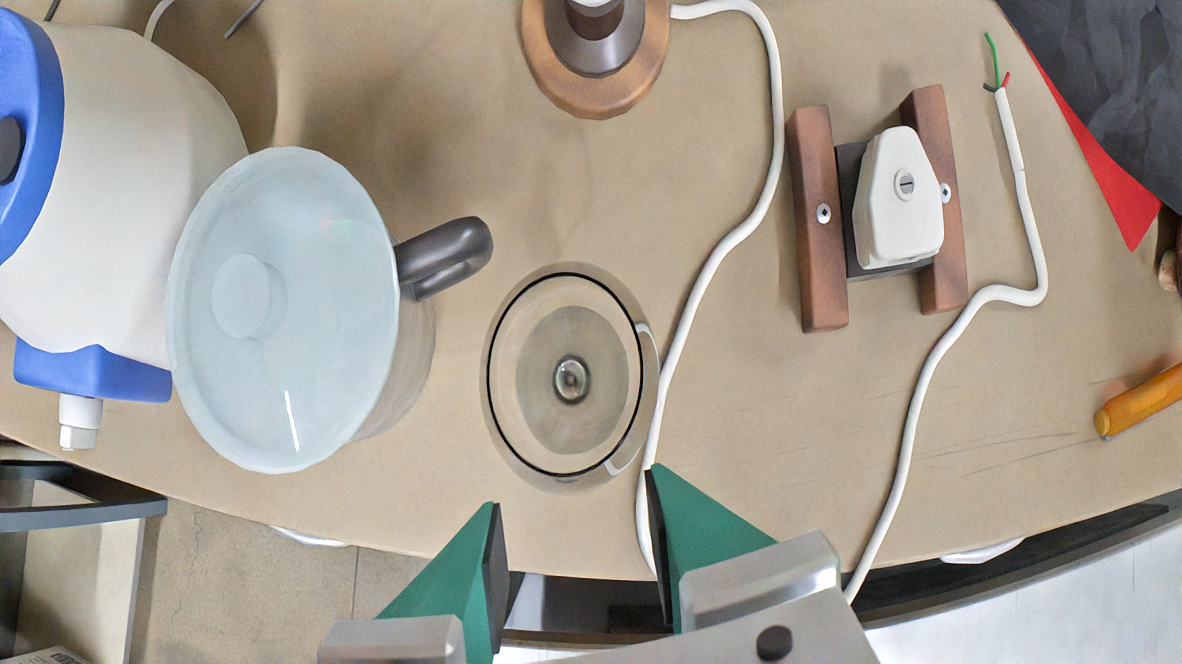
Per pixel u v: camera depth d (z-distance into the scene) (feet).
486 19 1.298
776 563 0.248
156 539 4.118
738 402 0.810
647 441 0.871
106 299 1.166
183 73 1.406
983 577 1.008
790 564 0.239
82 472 4.622
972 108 0.663
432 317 1.146
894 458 0.612
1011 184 0.583
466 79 1.285
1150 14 0.410
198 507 4.041
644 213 1.003
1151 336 0.313
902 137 0.652
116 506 3.747
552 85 1.135
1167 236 0.324
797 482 0.707
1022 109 0.593
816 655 0.177
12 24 1.228
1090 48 0.504
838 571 0.218
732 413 0.810
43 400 1.630
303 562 3.546
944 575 1.176
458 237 0.905
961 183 0.651
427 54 1.353
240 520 3.856
